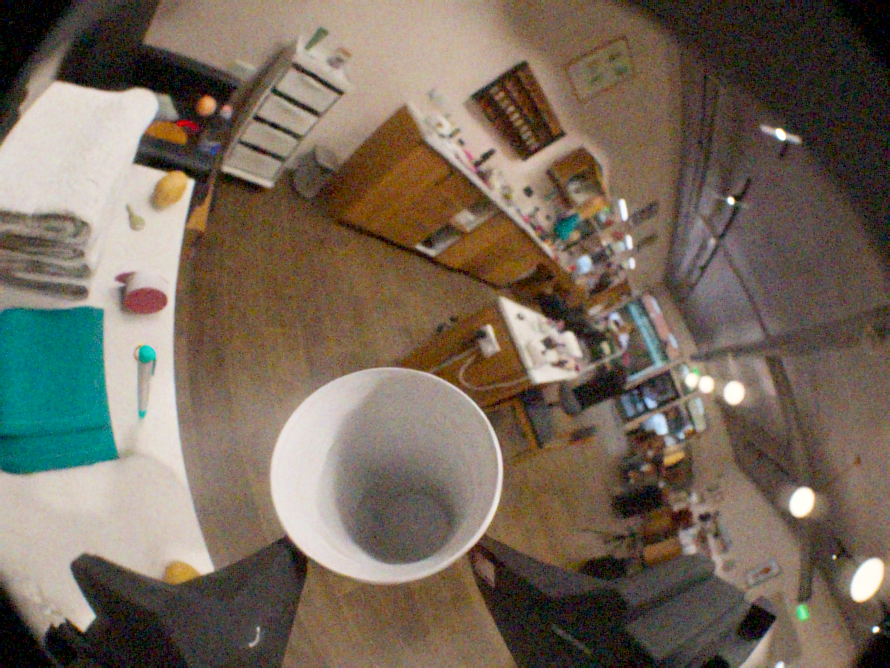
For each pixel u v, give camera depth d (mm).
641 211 4184
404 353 2060
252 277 1328
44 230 79
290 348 1366
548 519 2570
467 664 1131
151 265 242
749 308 3241
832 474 1537
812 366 1890
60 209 84
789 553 2301
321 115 1280
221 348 1069
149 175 252
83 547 82
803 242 1455
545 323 1927
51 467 84
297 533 80
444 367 1826
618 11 1181
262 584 55
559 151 2628
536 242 3345
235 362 1101
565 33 1401
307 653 693
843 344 924
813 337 1315
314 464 116
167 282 233
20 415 64
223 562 696
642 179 3386
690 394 8107
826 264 1230
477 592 1504
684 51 1412
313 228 1843
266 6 750
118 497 138
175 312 934
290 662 621
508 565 75
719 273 3880
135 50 282
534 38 1433
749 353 2826
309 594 865
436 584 1338
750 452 5144
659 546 4737
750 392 4308
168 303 252
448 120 2001
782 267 1979
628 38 1421
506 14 1230
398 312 2210
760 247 2275
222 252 1220
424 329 2382
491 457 104
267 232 1508
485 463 108
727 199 2494
